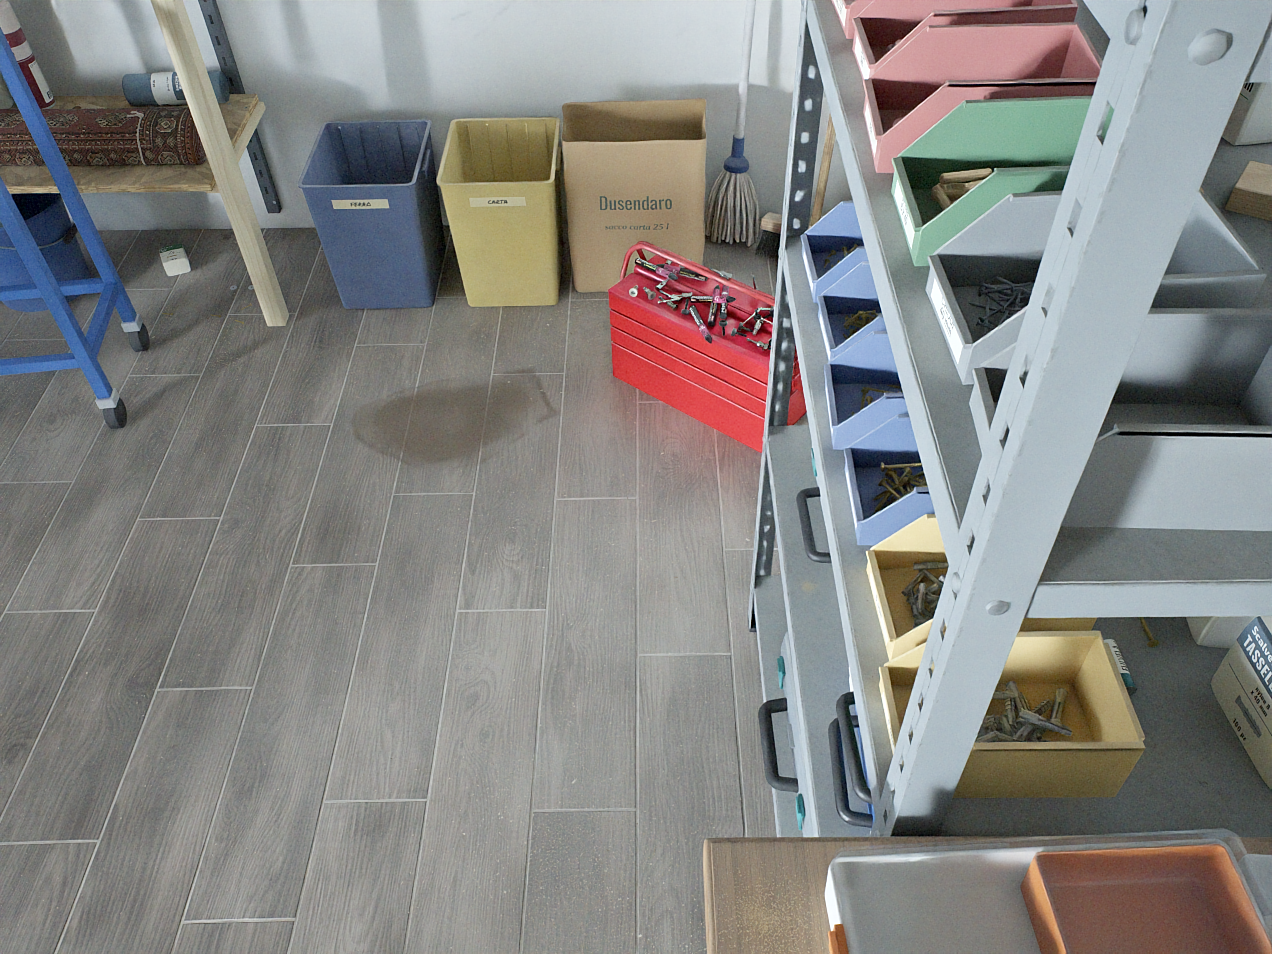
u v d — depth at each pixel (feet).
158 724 6.117
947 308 2.287
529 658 6.359
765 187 9.414
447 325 8.652
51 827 5.703
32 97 7.045
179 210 9.602
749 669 6.263
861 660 3.022
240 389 8.156
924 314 2.427
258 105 8.697
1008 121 2.649
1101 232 1.343
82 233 7.707
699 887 5.369
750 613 6.341
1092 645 2.809
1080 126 2.660
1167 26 1.158
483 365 8.286
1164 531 1.958
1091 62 2.766
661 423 7.770
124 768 5.930
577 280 8.809
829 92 3.307
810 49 3.953
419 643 6.457
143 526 7.191
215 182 7.840
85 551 7.049
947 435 2.149
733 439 7.632
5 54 6.778
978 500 1.815
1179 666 2.985
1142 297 1.415
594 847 5.529
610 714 6.076
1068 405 1.555
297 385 8.173
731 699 6.124
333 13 8.325
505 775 5.827
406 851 5.543
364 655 6.407
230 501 7.332
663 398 7.897
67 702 6.240
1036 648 2.824
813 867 2.407
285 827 5.656
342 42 8.491
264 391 8.132
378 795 5.768
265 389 8.149
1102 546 1.937
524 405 7.947
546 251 8.384
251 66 8.639
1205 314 2.004
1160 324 2.039
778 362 5.042
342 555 6.963
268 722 6.104
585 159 8.022
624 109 8.390
